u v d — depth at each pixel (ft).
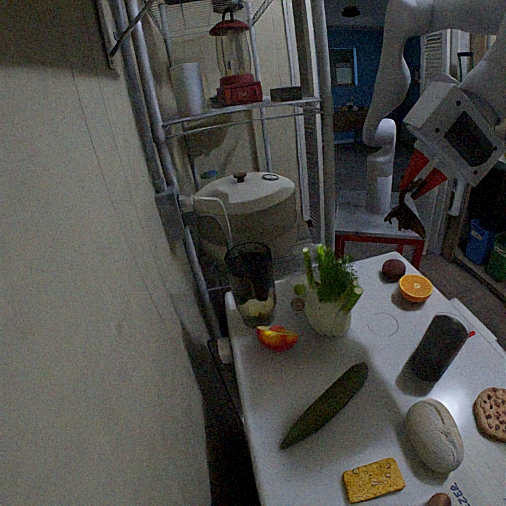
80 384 0.535
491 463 0.776
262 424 1.171
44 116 0.571
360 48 15.510
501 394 0.976
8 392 0.326
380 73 1.952
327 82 1.749
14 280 0.413
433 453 0.818
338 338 1.547
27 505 0.264
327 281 1.359
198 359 1.956
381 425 1.065
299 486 0.904
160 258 1.577
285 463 0.997
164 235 1.802
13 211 0.438
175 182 1.852
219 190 2.624
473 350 1.267
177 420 1.112
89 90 0.866
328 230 2.396
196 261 2.298
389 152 2.717
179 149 3.547
